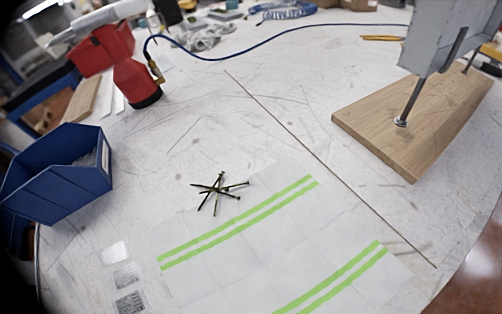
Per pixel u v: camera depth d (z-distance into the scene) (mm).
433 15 149
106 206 257
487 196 261
